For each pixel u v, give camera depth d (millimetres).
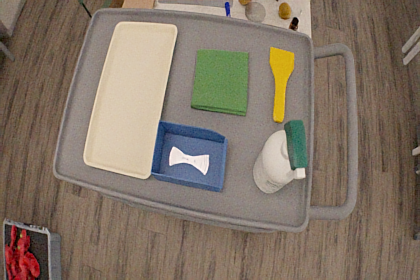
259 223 619
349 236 1465
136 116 695
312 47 729
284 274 1420
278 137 499
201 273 1419
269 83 723
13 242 1227
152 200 631
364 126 1626
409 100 1685
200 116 699
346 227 1478
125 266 1414
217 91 704
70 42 1748
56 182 1510
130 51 740
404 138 1613
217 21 757
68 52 1727
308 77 727
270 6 938
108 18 772
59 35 1767
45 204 1474
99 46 747
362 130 1619
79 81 721
